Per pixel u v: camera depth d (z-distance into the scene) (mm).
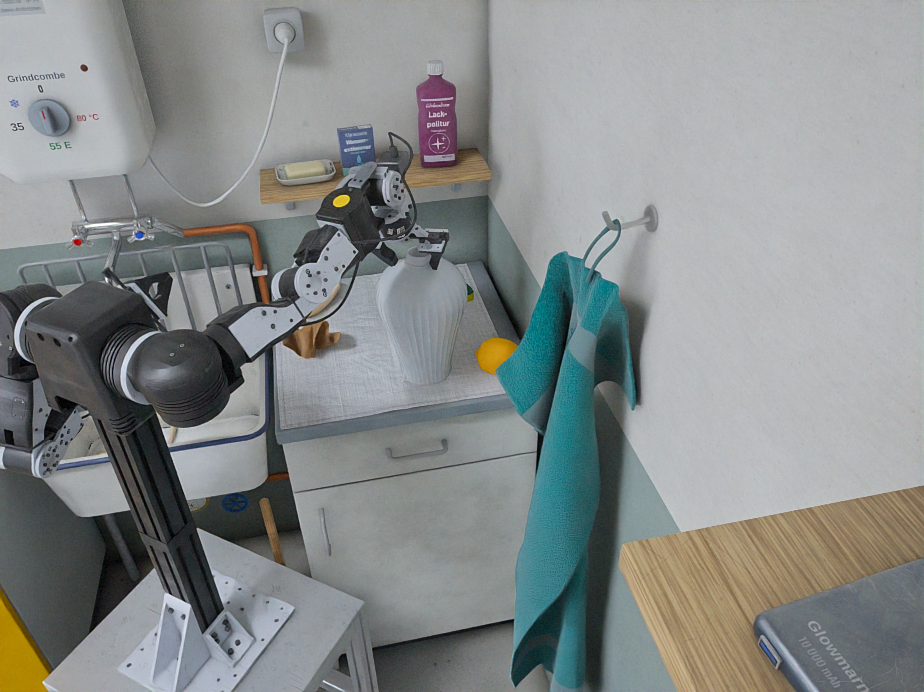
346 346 1563
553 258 965
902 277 522
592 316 923
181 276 1647
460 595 1794
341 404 1417
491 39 1517
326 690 1854
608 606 1288
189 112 1500
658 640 381
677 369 892
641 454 1042
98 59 1223
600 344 1025
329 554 1557
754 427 741
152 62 1433
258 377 1830
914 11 480
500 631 1976
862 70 531
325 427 1374
